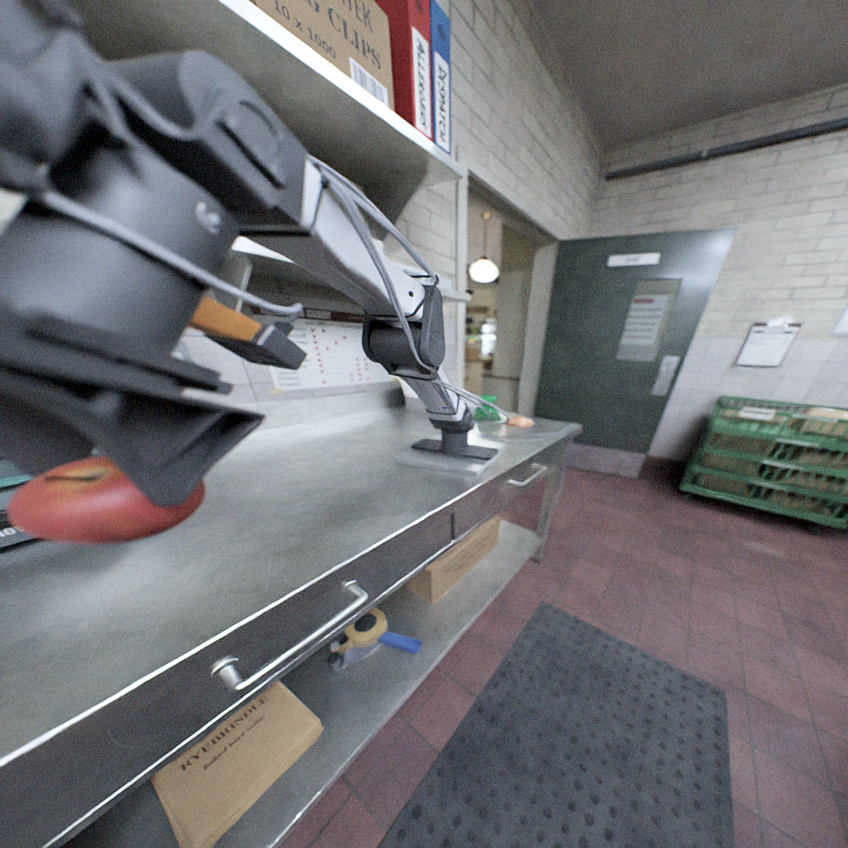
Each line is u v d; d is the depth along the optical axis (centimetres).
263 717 61.9
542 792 66.2
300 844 58.5
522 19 109.4
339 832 60.1
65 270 11.5
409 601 95.4
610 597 120.0
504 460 69.6
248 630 28.5
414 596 97.4
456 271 124.1
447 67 67.8
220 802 50.5
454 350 140.6
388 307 32.7
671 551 149.4
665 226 188.5
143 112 12.1
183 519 18.0
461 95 100.5
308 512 45.6
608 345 194.3
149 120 12.3
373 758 70.9
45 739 19.6
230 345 20.7
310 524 42.7
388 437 81.9
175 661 24.5
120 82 11.4
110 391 11.3
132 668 23.7
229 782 52.8
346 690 70.6
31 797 22.4
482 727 76.9
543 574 130.4
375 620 83.4
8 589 30.1
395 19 59.9
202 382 16.4
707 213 176.4
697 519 179.2
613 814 63.6
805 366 180.3
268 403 81.6
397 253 101.3
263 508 46.1
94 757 24.7
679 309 171.9
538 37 117.9
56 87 10.1
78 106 10.8
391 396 114.6
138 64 12.7
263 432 81.1
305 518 44.1
